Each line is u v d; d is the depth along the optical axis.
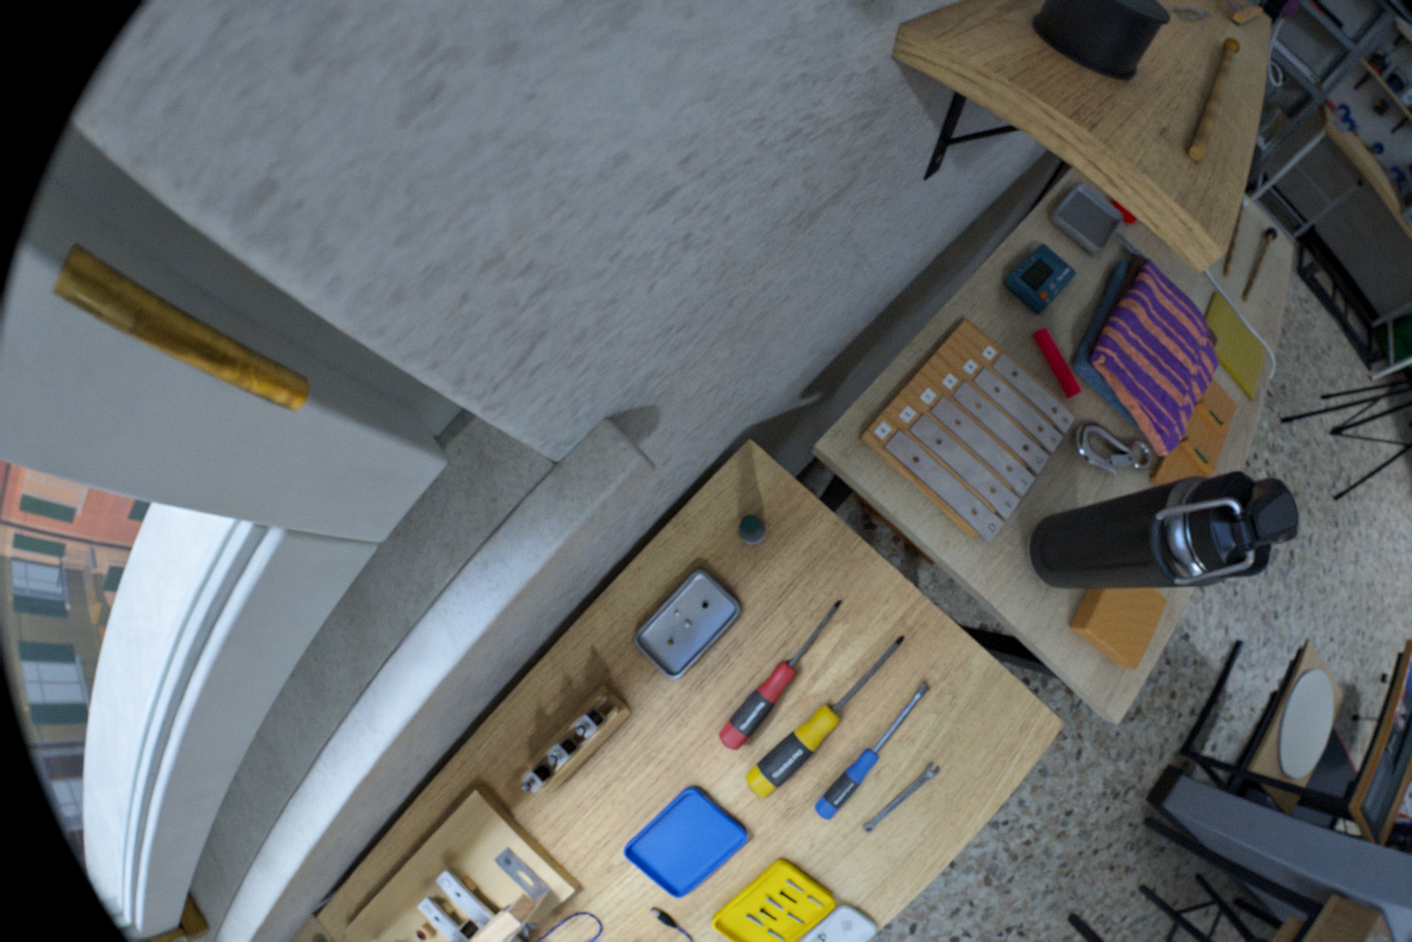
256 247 0.060
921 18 0.166
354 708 0.204
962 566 0.443
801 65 0.150
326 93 0.052
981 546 0.447
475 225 0.107
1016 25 0.170
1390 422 1.370
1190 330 0.466
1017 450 0.456
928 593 1.213
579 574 0.390
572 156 0.115
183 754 0.113
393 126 0.069
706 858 0.375
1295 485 1.284
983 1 0.175
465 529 0.229
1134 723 1.115
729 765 0.400
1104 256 0.535
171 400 0.070
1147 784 1.066
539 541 0.228
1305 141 1.275
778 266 0.276
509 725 0.404
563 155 0.112
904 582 0.440
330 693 0.205
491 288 0.128
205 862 0.157
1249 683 1.122
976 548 0.447
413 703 0.206
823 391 0.682
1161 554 0.247
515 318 0.145
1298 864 0.479
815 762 0.401
